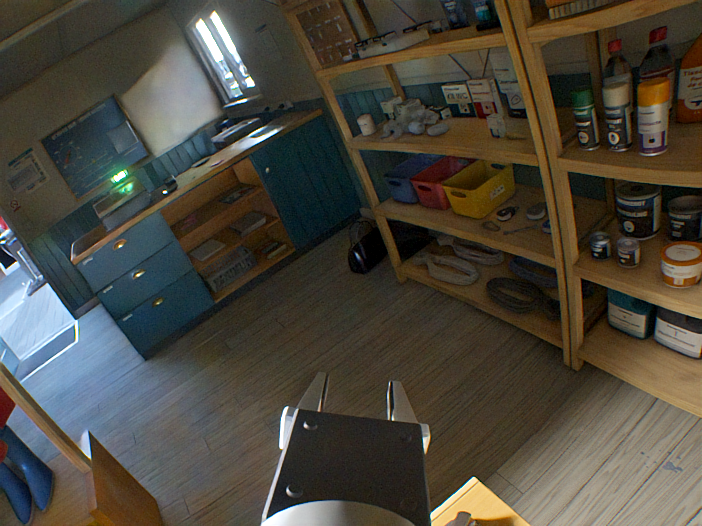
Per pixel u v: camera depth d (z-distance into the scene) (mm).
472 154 1433
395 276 2671
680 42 945
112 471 1820
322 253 3362
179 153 4732
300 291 3067
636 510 1023
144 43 4172
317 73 1961
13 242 8013
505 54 1308
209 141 4797
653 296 1013
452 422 1679
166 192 2926
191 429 2437
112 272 2958
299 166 3159
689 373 1119
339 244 3350
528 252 1459
